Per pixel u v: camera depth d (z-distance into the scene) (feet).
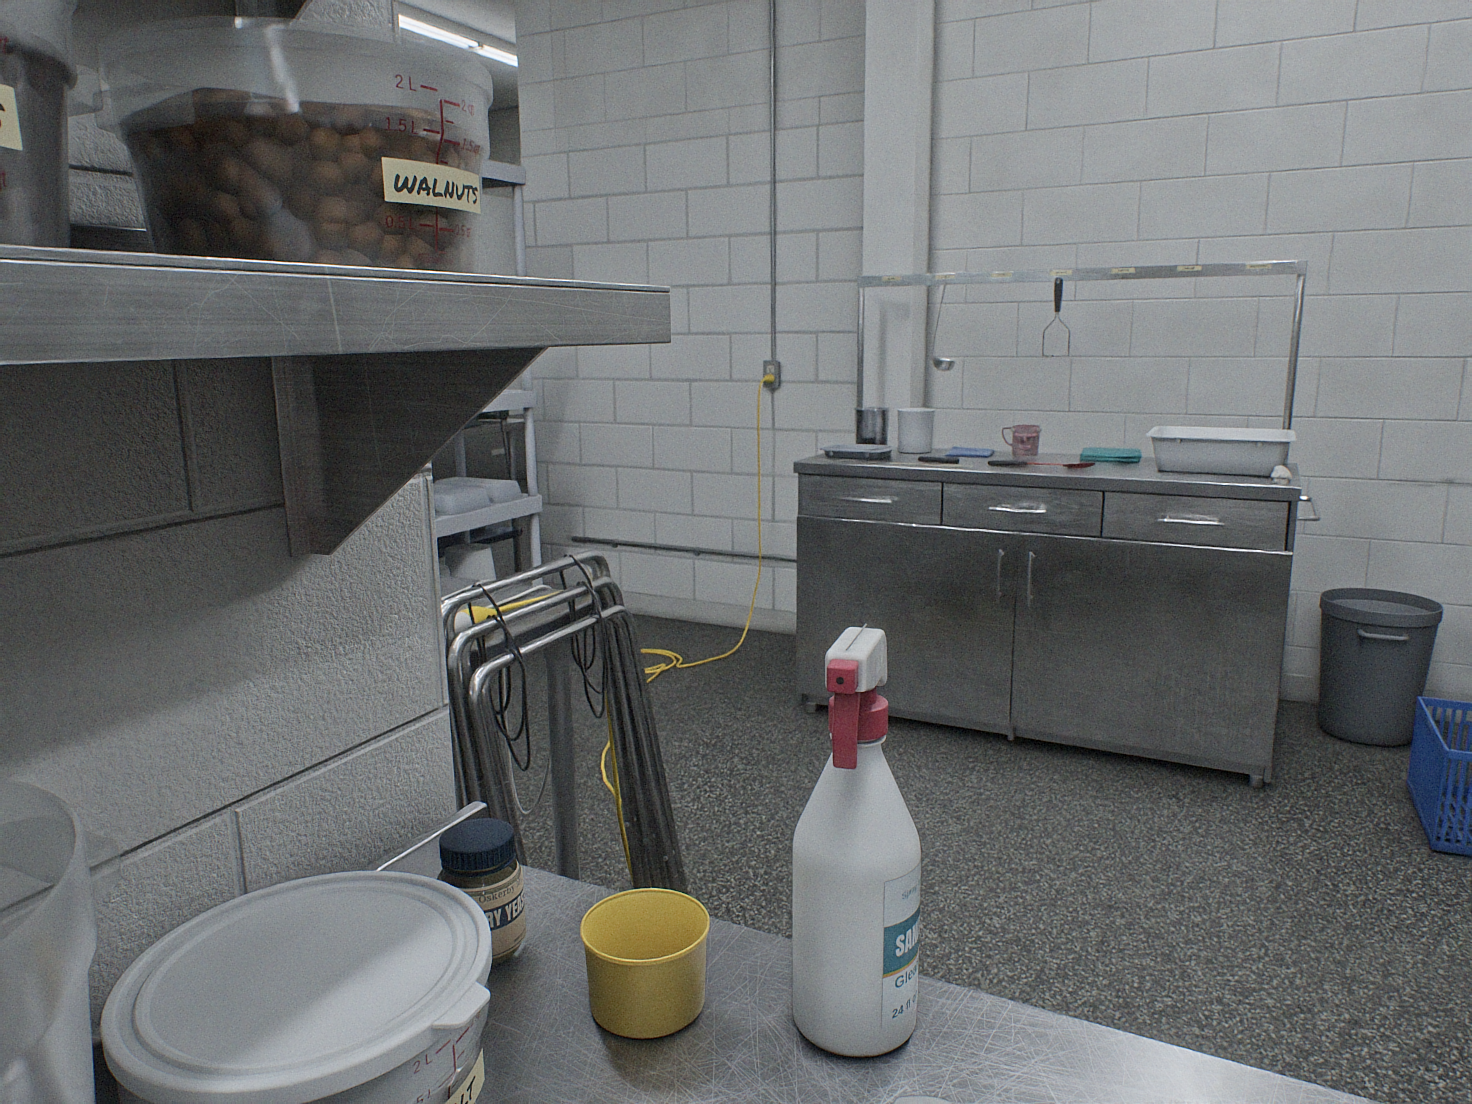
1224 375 11.857
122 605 2.040
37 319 1.058
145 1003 1.719
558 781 5.911
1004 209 12.608
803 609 11.614
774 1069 2.058
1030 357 12.796
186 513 2.146
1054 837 8.981
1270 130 11.208
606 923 2.315
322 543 2.403
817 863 2.026
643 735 5.711
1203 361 11.928
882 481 10.904
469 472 28.942
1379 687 10.664
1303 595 11.912
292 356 2.333
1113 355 12.356
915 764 10.517
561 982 2.341
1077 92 11.999
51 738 1.938
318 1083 1.543
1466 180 10.522
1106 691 10.251
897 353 12.880
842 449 12.019
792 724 11.620
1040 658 10.490
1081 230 12.258
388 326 1.480
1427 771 9.059
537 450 16.503
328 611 2.500
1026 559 10.366
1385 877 8.272
